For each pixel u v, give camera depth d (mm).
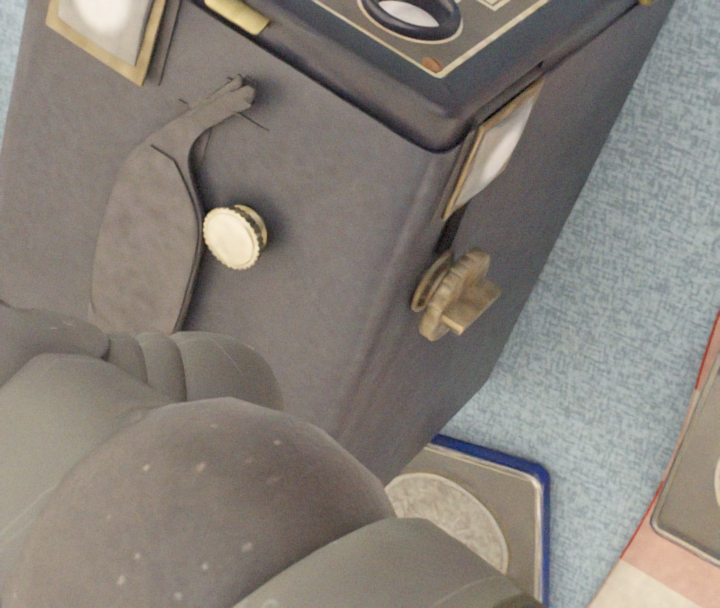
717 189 327
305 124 241
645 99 326
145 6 244
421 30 240
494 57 242
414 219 241
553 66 258
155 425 83
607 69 292
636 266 346
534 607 78
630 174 336
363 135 236
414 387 309
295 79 238
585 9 261
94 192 273
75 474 82
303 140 243
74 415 84
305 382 267
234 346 144
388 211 240
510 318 356
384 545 78
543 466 387
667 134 327
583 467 380
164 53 249
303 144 243
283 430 84
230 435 82
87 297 287
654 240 340
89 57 259
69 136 270
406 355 287
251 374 142
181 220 259
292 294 259
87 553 79
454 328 260
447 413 357
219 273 266
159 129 255
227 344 144
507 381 380
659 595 384
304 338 262
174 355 141
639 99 327
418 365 301
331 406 268
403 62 234
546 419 379
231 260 256
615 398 366
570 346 366
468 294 265
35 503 82
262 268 260
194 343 143
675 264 340
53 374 86
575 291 358
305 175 246
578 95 284
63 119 269
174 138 254
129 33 247
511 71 241
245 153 250
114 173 268
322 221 248
